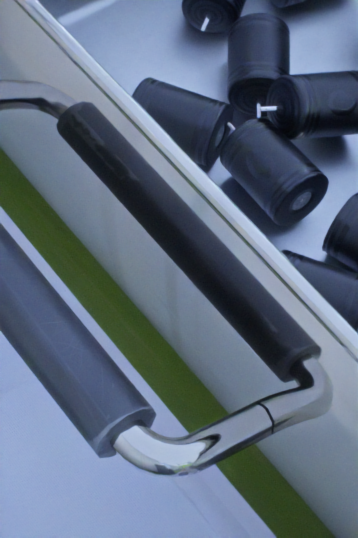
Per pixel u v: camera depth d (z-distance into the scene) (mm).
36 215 469
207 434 381
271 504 411
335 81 653
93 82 415
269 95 662
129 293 433
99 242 438
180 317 415
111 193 424
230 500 437
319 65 719
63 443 762
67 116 433
